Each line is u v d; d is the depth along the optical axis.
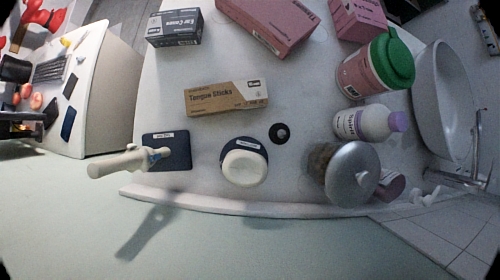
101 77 0.577
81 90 0.488
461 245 0.119
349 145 0.252
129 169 0.223
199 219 0.303
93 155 0.634
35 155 0.381
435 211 0.304
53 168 0.341
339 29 0.356
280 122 0.387
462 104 0.325
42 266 0.066
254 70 0.377
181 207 0.330
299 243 0.252
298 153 0.393
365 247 0.225
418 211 0.327
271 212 0.338
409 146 0.407
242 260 0.203
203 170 0.387
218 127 0.382
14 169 0.198
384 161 0.405
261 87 0.336
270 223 0.319
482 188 0.156
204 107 0.334
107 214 0.238
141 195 0.326
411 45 0.387
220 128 0.383
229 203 0.361
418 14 0.846
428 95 0.289
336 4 0.331
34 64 0.446
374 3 0.276
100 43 0.496
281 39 0.306
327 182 0.255
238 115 0.382
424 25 0.837
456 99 0.351
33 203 0.151
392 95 0.394
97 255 0.139
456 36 0.503
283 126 0.380
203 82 0.375
